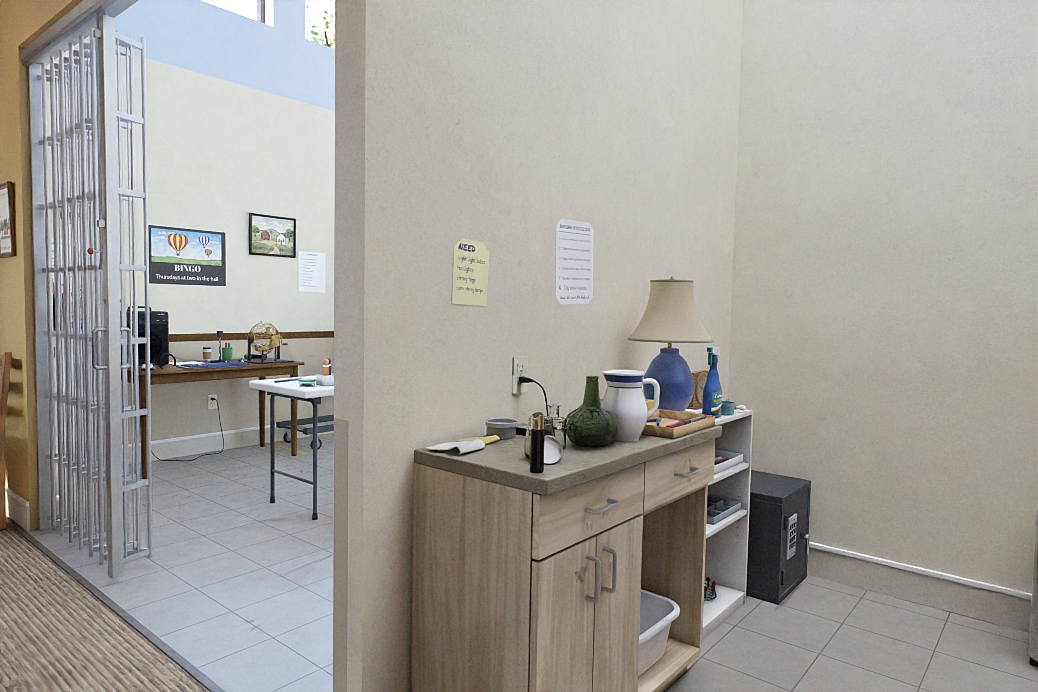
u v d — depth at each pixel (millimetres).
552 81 2069
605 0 2270
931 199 2697
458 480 1576
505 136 1913
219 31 5162
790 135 3043
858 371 2891
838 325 2937
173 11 4897
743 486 2705
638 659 1799
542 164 2052
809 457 3034
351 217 1583
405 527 1697
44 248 3379
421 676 1685
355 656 1628
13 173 3405
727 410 2533
